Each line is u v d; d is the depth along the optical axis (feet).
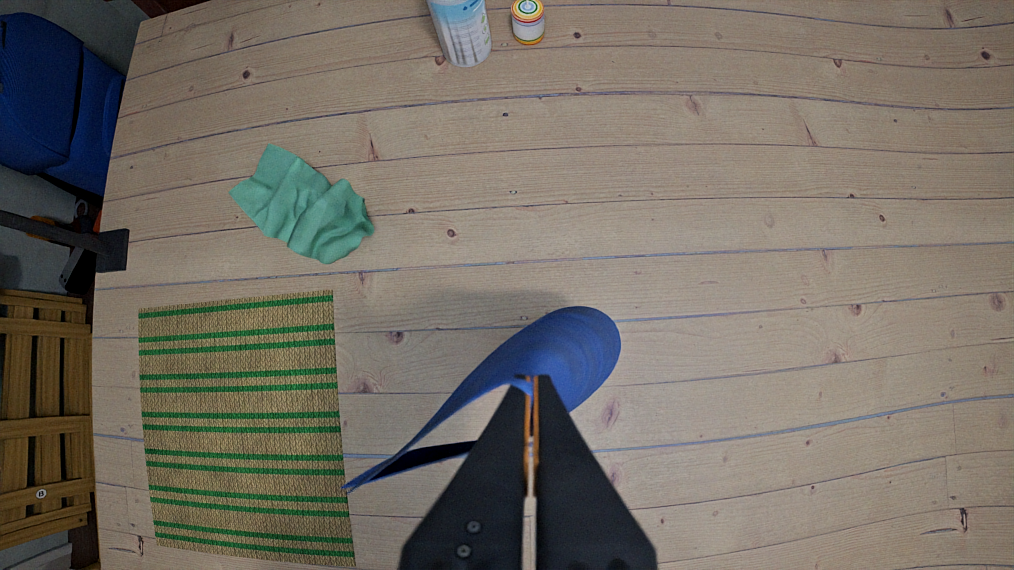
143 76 2.278
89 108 2.802
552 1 2.140
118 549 1.921
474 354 1.942
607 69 2.071
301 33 2.216
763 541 1.747
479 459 0.439
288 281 2.038
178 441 1.965
